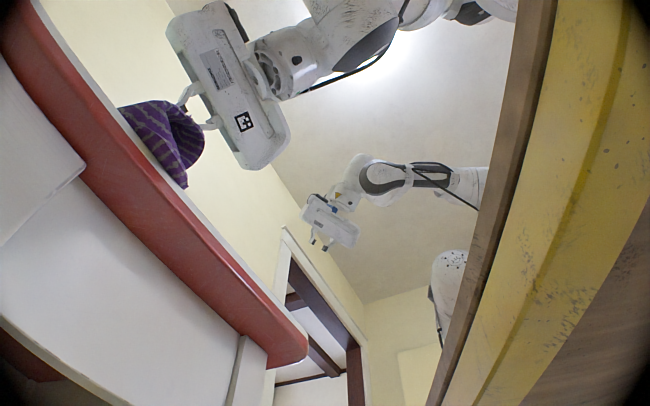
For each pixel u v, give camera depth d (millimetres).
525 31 84
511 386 128
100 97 222
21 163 180
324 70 445
